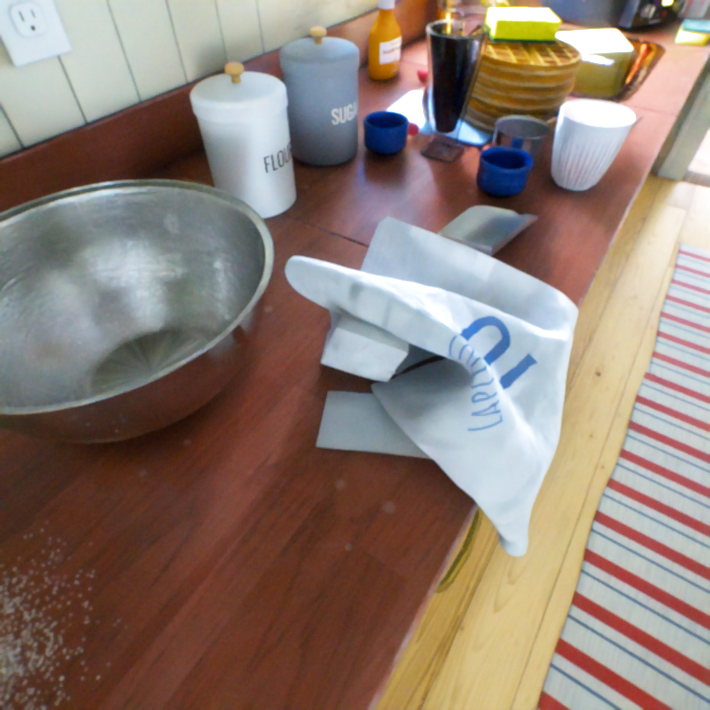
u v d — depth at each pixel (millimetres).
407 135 706
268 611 298
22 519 339
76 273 438
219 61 715
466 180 671
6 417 271
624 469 1356
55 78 542
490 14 734
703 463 1368
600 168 615
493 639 1075
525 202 630
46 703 267
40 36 510
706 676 1021
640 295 1877
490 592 1142
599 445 1416
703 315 1789
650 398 1527
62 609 299
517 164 640
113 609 299
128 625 293
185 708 265
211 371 312
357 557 320
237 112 504
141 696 269
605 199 633
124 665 279
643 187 2454
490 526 1251
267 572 314
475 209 580
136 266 460
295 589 307
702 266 1993
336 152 690
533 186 658
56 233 418
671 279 1943
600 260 543
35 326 412
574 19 1189
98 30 559
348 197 641
